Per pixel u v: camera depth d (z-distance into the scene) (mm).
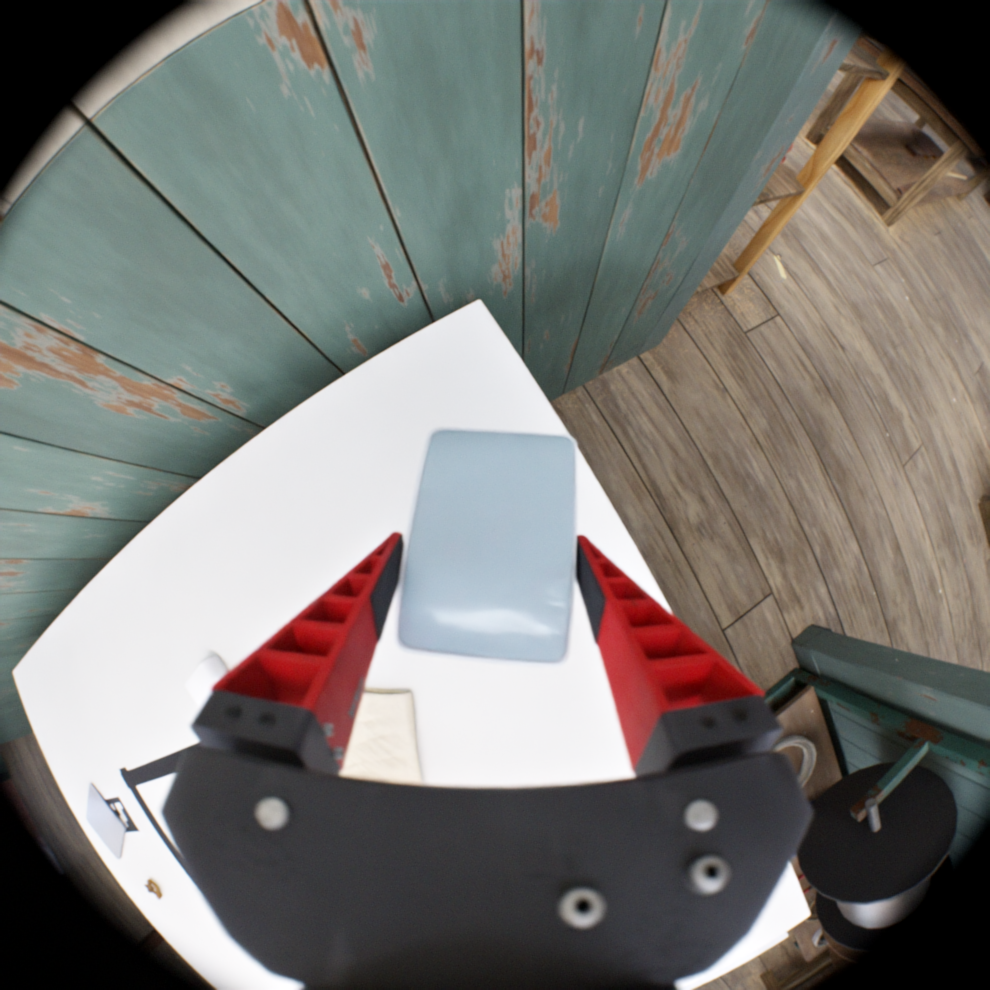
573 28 171
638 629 112
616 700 111
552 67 206
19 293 120
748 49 204
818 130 1224
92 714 371
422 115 213
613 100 257
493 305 537
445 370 407
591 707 362
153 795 354
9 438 187
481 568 165
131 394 280
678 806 52
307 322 368
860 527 1094
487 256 425
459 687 369
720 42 196
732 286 1151
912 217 1264
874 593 1062
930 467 1102
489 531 171
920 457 1110
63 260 133
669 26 177
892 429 1129
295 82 142
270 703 75
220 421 417
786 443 1140
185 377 318
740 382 1169
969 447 1101
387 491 394
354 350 463
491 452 189
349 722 98
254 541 393
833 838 471
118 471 349
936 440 1114
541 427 396
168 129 119
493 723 363
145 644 383
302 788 53
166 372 294
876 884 301
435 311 480
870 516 1096
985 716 330
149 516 475
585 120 275
